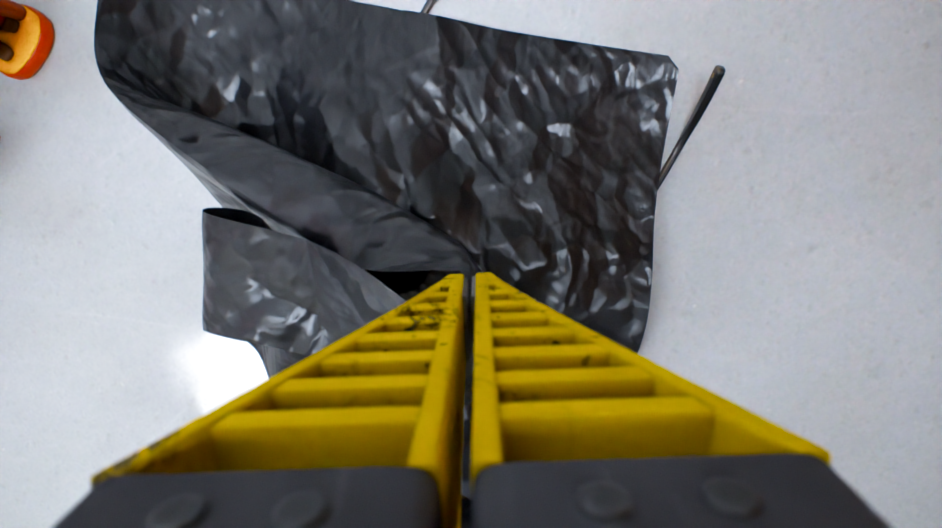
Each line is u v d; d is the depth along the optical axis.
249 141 0.215
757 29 0.263
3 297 0.309
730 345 0.286
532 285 0.253
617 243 0.260
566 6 0.268
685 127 0.266
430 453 0.052
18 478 0.324
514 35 0.268
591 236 0.259
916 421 0.285
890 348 0.281
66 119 0.292
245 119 0.283
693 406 0.060
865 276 0.276
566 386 0.069
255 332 0.218
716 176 0.274
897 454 0.288
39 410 0.317
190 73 0.276
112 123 0.291
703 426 0.059
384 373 0.079
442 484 0.053
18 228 0.302
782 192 0.273
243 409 0.065
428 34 0.265
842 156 0.269
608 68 0.268
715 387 0.289
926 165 0.267
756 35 0.264
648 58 0.267
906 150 0.267
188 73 0.276
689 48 0.267
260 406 0.068
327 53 0.269
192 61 0.277
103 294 0.305
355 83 0.264
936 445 0.286
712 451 0.060
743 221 0.276
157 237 0.298
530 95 0.268
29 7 0.279
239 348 0.304
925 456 0.287
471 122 0.263
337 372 0.079
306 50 0.272
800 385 0.286
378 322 0.098
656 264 0.282
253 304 0.212
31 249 0.304
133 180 0.294
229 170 0.205
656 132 0.268
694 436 0.060
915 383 0.282
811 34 0.262
